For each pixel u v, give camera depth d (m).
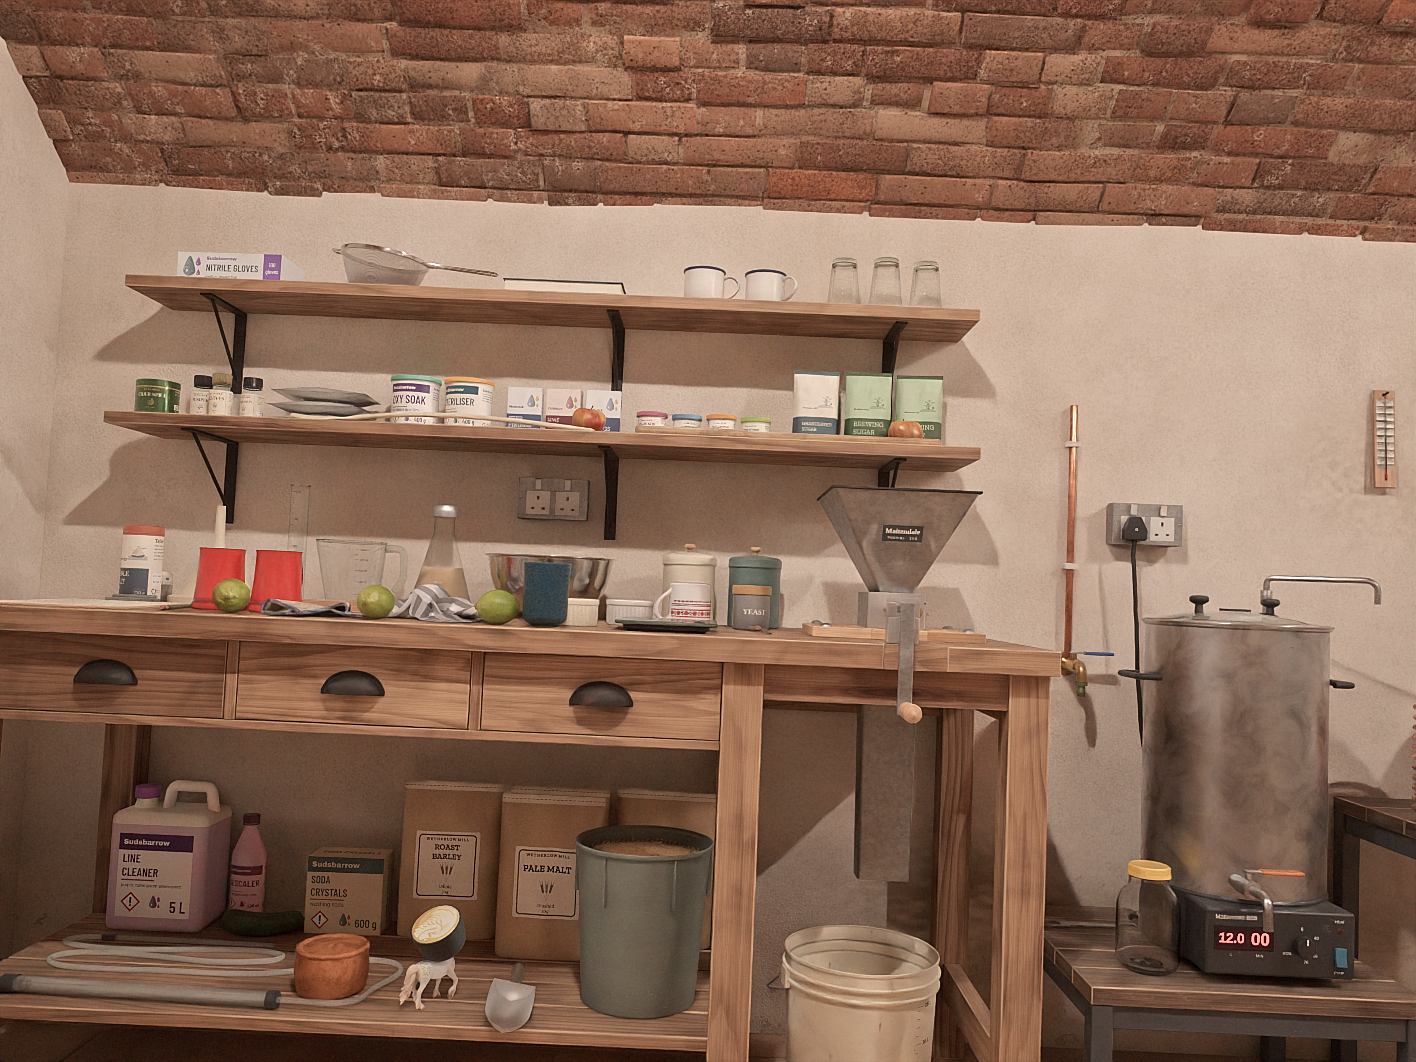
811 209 2.385
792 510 2.356
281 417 2.262
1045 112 2.194
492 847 2.195
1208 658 1.928
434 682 1.778
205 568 1.932
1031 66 2.112
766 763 2.328
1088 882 2.311
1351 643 2.333
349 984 1.843
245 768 2.335
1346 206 2.326
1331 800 2.316
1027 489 2.355
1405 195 2.306
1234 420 2.359
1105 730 2.327
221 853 2.210
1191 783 1.934
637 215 2.391
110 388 2.379
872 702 1.767
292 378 2.378
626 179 2.342
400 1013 1.791
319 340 2.382
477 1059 2.119
